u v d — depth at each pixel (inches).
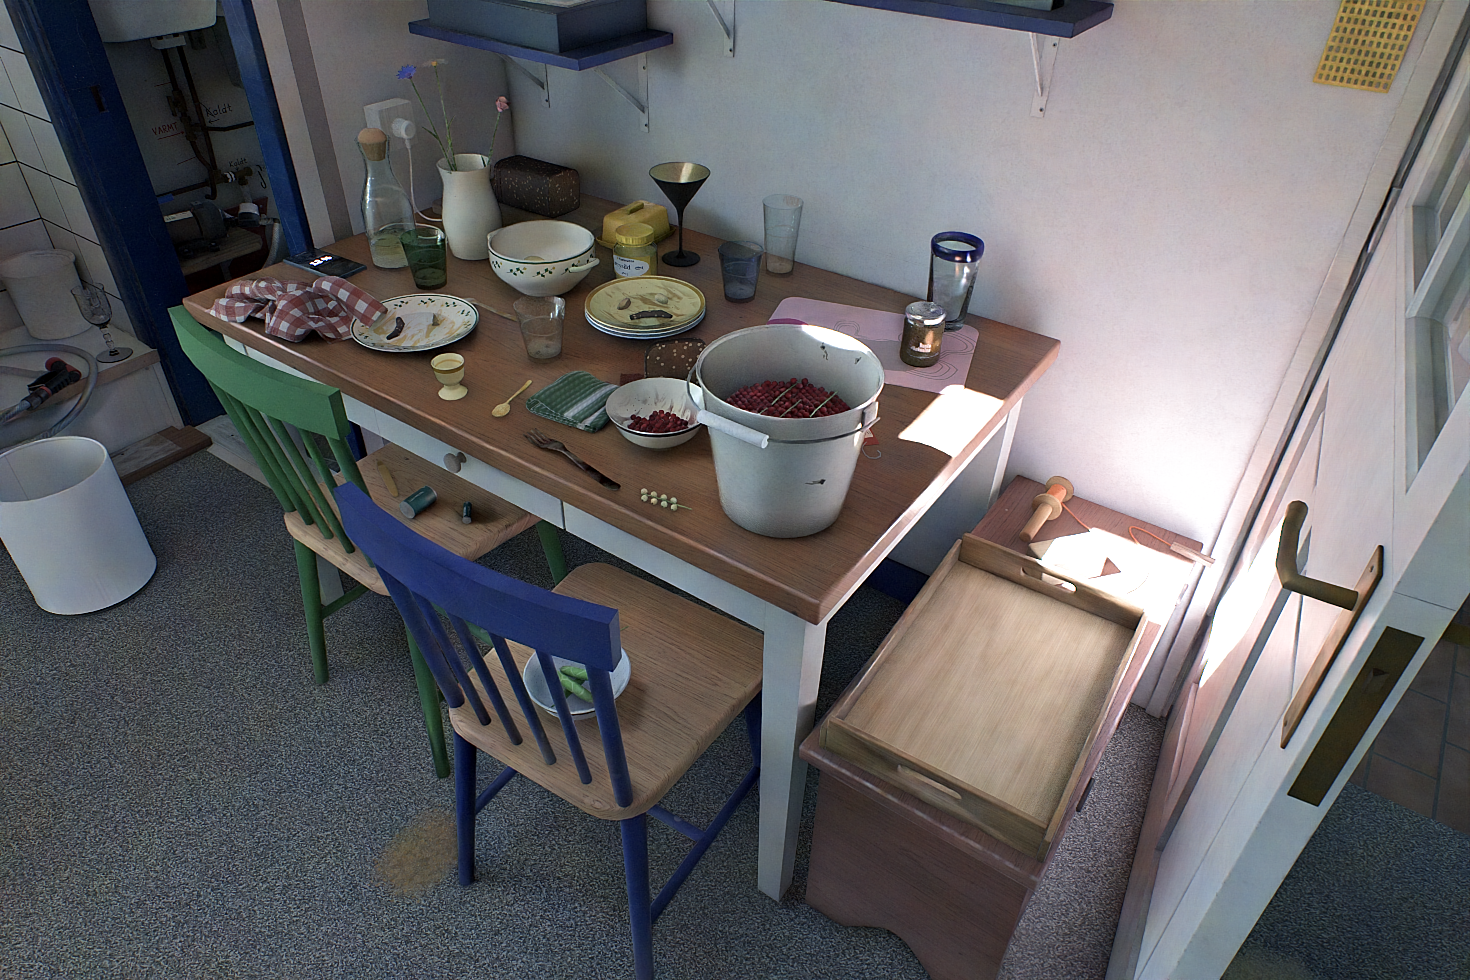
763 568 46.72
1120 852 68.00
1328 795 31.61
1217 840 39.65
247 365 53.11
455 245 73.55
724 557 47.37
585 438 55.29
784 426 43.18
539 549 92.47
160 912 62.99
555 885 65.04
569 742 47.36
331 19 70.21
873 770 51.22
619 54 69.14
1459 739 76.73
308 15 68.73
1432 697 80.16
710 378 48.35
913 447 55.31
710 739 53.66
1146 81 56.33
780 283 72.30
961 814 49.06
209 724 75.11
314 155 72.88
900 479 52.80
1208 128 55.67
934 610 61.15
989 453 69.68
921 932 58.10
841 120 68.64
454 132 82.66
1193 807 50.53
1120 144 58.79
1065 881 66.13
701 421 44.25
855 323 67.21
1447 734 77.10
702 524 49.31
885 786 50.92
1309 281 56.51
